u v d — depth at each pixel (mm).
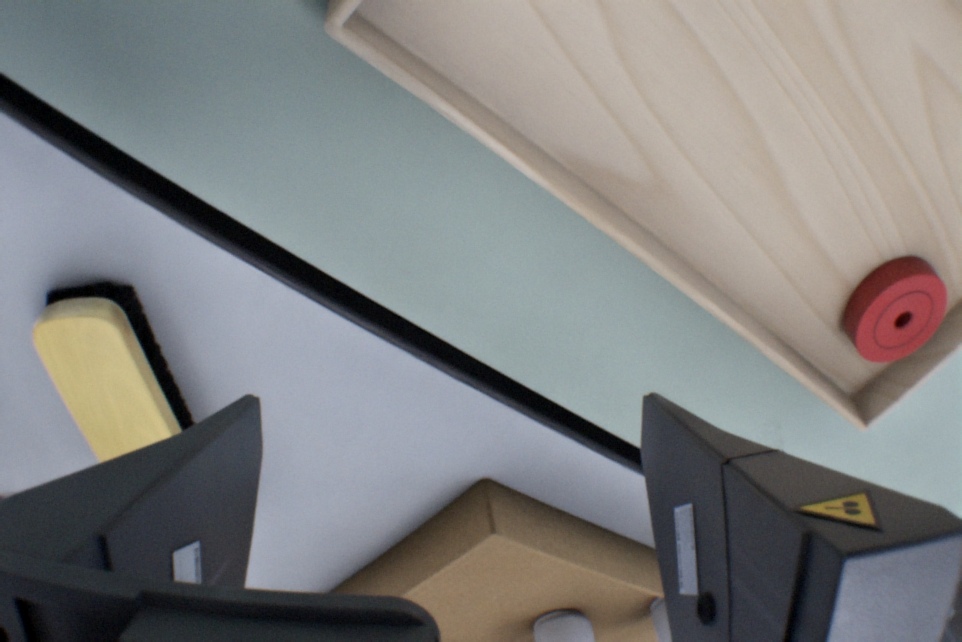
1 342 345
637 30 286
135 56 274
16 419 377
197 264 332
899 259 367
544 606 526
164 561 97
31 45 264
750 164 326
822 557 80
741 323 349
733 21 287
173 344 357
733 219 343
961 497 547
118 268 329
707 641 109
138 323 337
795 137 321
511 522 419
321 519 445
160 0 263
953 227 361
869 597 76
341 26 250
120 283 333
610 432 430
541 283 358
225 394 378
